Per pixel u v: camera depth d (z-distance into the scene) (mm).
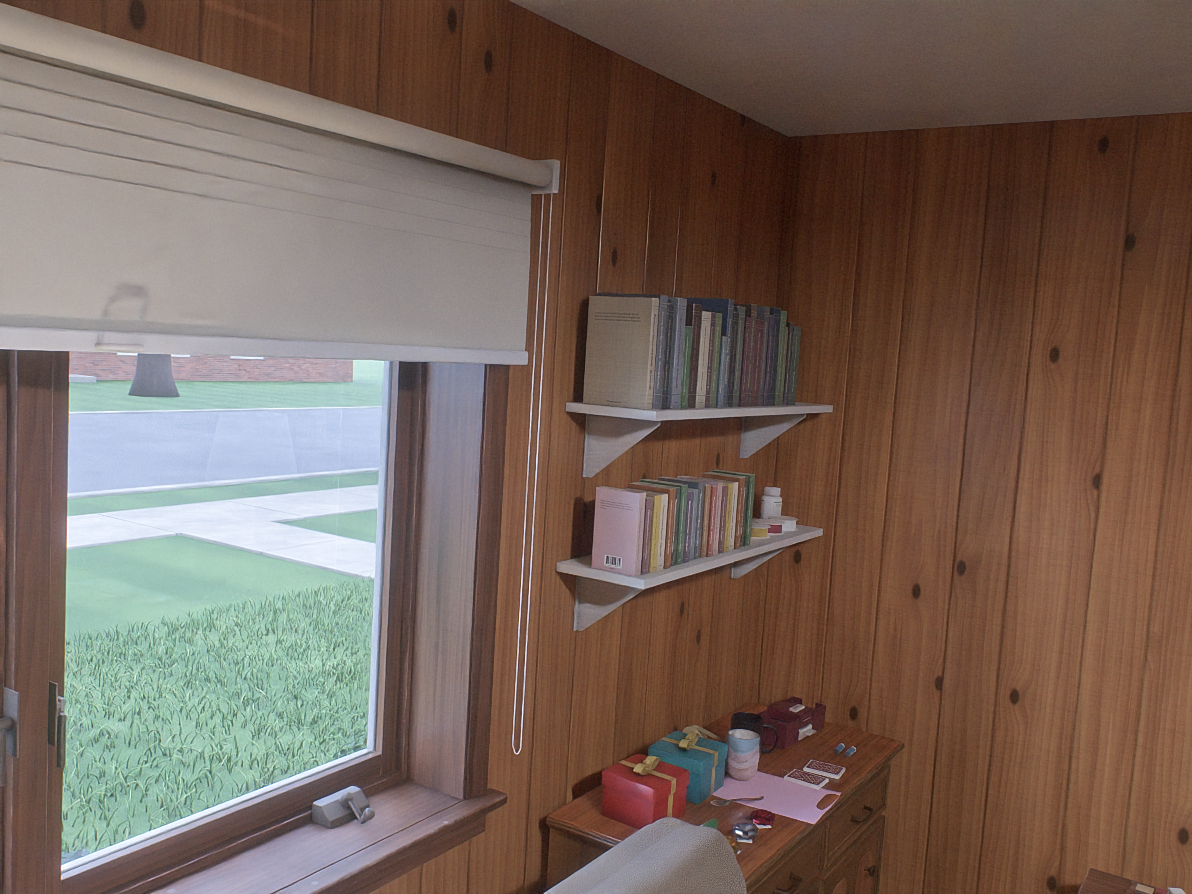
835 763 2665
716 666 2968
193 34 1427
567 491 2271
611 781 2262
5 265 1208
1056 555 2661
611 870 1668
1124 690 2589
